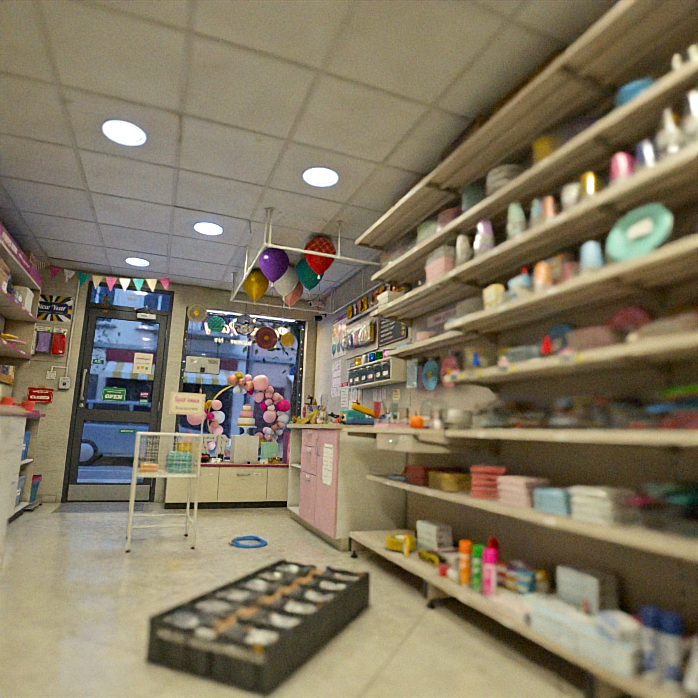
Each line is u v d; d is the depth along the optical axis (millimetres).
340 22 1926
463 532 2828
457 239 2857
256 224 3927
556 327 2285
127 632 1899
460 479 2549
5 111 2523
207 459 5073
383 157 2900
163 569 2779
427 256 3091
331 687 1555
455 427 2625
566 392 2214
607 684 1424
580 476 2092
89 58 2142
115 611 2109
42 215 3845
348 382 4579
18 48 2077
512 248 2241
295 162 2987
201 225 3984
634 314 1897
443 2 1812
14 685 1447
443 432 2507
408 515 3447
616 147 1844
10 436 2289
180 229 4067
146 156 2956
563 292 1944
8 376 4591
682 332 1502
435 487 2624
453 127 2586
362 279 4806
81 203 3618
